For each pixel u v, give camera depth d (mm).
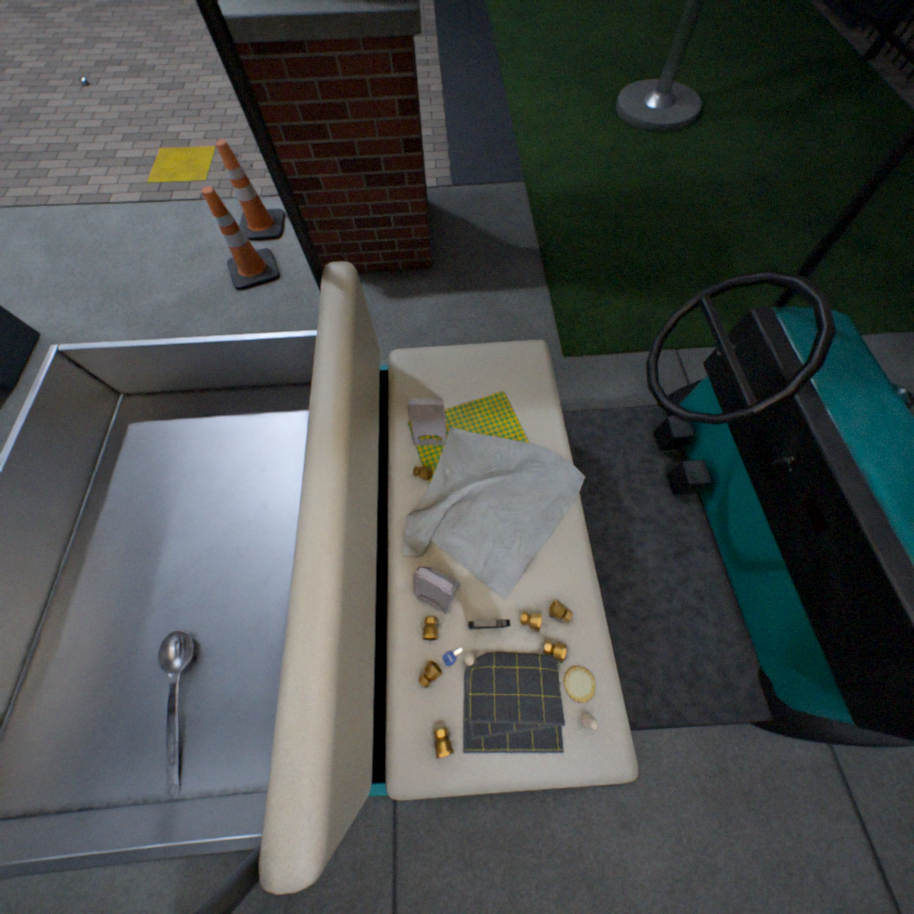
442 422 953
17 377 2075
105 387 1250
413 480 989
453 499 911
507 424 1049
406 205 2019
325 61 1517
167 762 883
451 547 916
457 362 1139
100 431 1221
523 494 965
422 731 771
